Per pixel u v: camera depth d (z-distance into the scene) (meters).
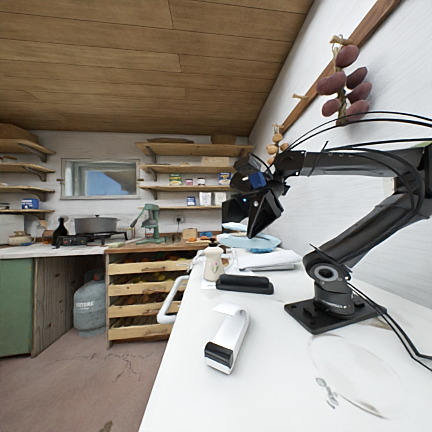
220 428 0.132
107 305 0.947
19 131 1.323
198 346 0.218
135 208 1.560
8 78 0.968
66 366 0.834
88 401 0.668
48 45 0.795
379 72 0.424
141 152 1.602
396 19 0.382
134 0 0.641
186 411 0.144
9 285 0.881
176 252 1.499
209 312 0.297
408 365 0.182
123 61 0.885
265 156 1.267
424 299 0.353
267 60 0.902
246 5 0.666
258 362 0.191
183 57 0.872
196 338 0.233
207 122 1.464
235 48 0.833
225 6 0.667
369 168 0.258
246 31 0.759
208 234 1.369
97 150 1.556
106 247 1.009
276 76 1.006
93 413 0.625
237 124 1.508
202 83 1.042
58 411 0.635
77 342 0.999
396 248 0.402
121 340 0.979
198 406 0.148
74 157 1.529
